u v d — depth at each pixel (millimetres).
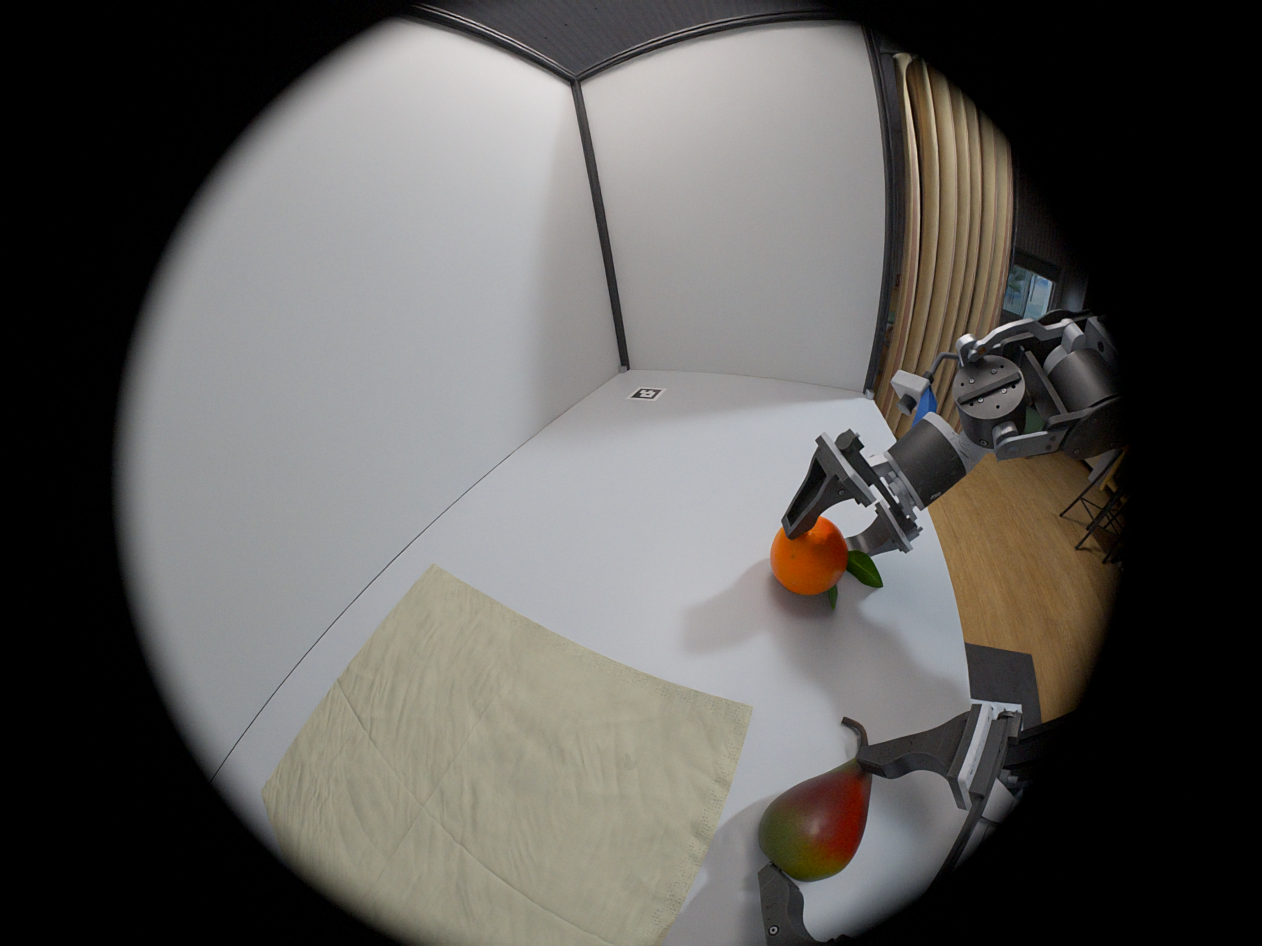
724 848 84
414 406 337
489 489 441
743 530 298
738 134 309
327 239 160
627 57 232
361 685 185
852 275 394
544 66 230
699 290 590
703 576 263
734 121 291
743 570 258
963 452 107
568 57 913
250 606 146
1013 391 73
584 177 473
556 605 262
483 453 466
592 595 266
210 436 106
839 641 178
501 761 145
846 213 321
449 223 286
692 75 239
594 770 140
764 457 393
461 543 349
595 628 237
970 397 103
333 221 155
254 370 139
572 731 165
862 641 170
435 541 359
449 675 205
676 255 558
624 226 558
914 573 196
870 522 261
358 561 287
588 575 286
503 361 460
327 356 213
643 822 107
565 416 619
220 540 120
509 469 480
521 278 439
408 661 214
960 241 459
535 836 100
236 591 132
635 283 651
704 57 197
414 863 63
